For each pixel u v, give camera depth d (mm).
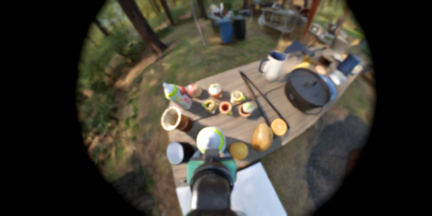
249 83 497
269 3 2512
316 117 315
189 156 270
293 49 1670
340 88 361
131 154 918
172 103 493
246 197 218
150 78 2082
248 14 4427
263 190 224
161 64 2424
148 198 512
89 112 1711
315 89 281
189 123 368
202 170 79
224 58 1967
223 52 2137
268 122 358
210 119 407
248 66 582
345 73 384
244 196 221
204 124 396
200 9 4681
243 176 273
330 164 535
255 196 215
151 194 583
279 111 376
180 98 367
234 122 384
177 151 317
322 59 482
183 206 202
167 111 321
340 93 343
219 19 1928
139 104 1566
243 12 4448
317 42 2137
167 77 1924
